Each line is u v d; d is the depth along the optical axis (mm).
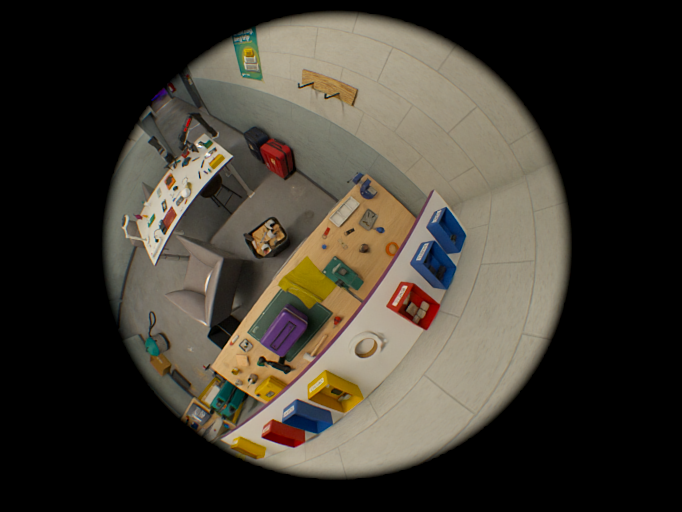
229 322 1381
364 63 376
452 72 210
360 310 425
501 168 379
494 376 131
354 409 362
